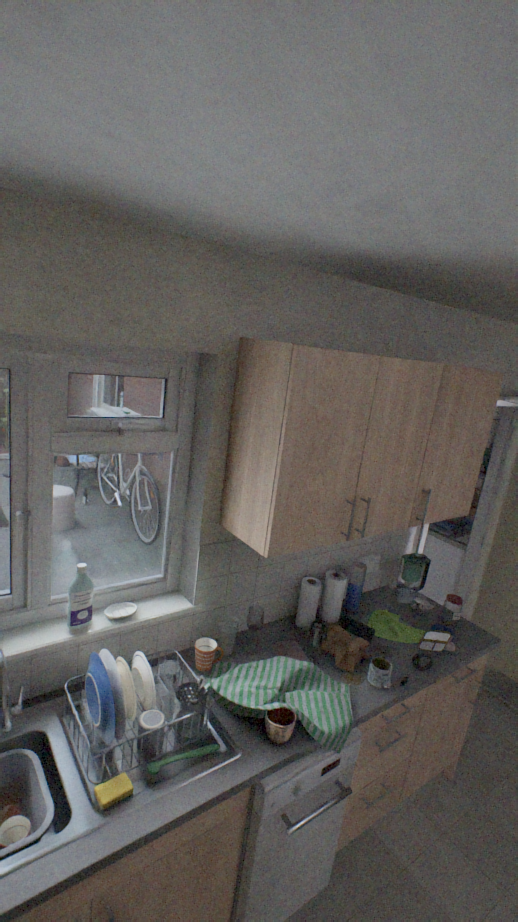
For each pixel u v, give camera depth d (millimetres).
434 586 3782
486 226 969
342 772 1705
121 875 1263
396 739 1937
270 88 552
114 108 657
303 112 598
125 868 1265
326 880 1874
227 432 1774
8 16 481
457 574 3615
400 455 1911
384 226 1071
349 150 692
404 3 392
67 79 594
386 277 1750
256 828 1501
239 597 2044
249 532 1699
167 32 473
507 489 3147
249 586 2062
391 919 1904
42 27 492
